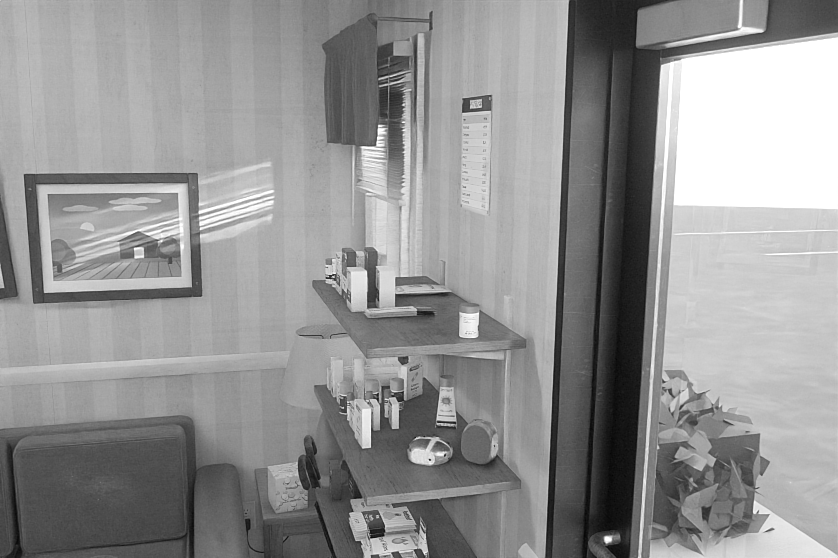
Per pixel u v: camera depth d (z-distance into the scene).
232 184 2.876
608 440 1.492
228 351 2.977
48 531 2.626
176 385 2.948
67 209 2.733
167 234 2.834
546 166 1.476
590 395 1.479
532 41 1.515
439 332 1.605
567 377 1.459
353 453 1.737
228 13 2.772
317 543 3.205
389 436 1.836
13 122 2.655
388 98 2.307
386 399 1.949
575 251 1.419
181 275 2.871
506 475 1.634
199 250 2.861
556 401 1.472
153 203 2.803
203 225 2.874
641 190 1.366
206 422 3.002
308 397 2.751
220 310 2.943
